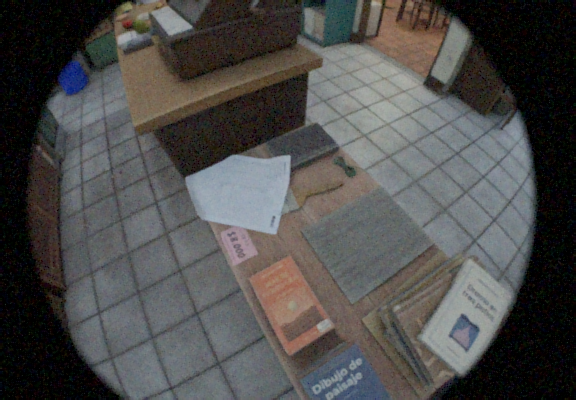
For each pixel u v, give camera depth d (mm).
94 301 1198
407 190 1536
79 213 1526
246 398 959
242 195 673
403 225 595
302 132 769
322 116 1965
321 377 371
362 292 511
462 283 395
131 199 1573
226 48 628
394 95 2118
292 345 427
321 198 659
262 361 1046
